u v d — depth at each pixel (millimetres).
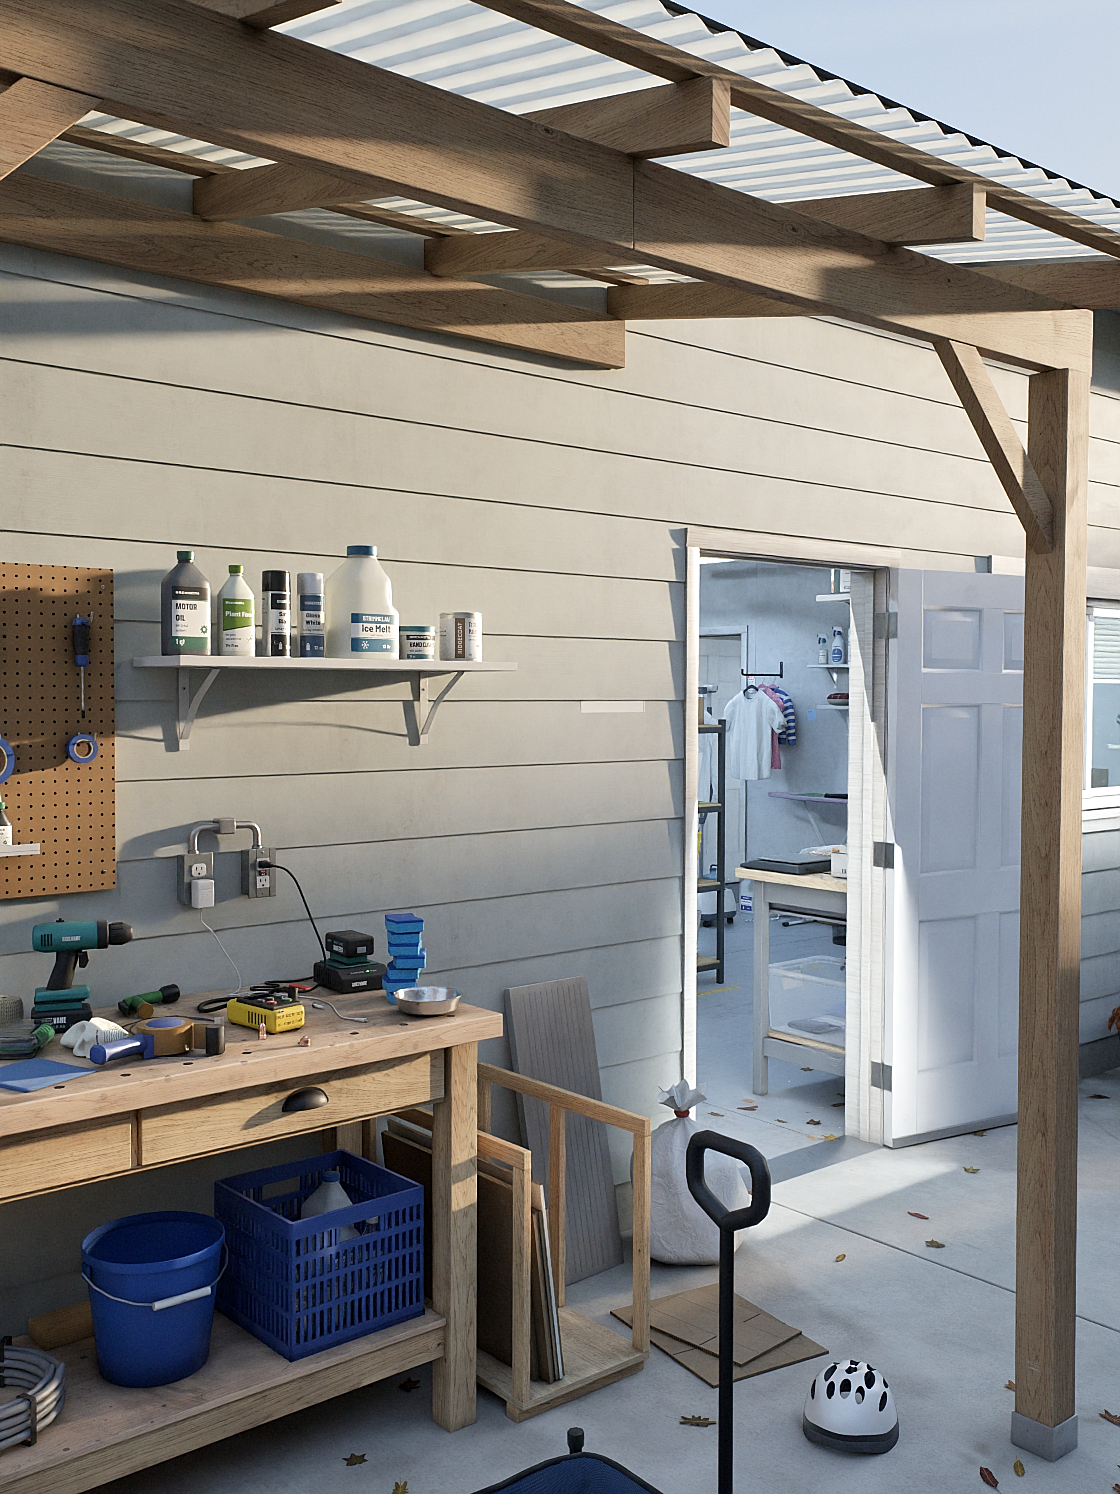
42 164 2965
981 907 5083
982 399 2711
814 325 4589
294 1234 2824
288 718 3379
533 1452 2954
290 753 3382
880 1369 3322
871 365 4782
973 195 2362
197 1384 2740
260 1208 2909
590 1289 3753
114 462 3085
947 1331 3521
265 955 3357
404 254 3552
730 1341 1806
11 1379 2731
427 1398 3176
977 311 2686
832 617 9722
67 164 2999
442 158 1879
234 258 3207
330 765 3453
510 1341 3195
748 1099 5501
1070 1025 2937
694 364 4236
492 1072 3711
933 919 4968
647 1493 1853
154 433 3139
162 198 3136
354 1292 2926
